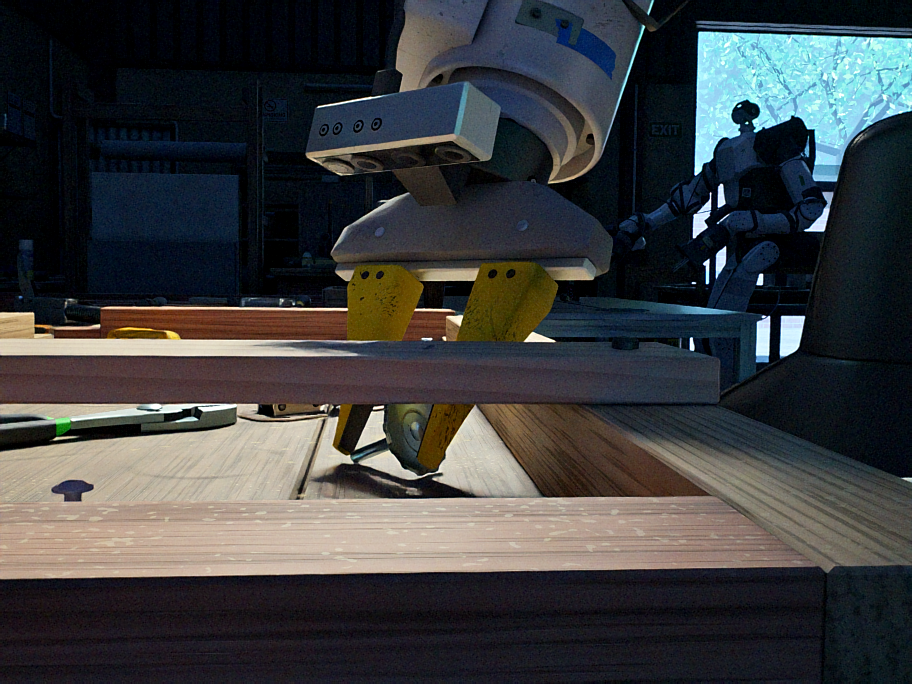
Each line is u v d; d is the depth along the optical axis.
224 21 7.970
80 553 0.140
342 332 1.015
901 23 8.331
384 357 0.297
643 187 8.232
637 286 8.070
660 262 8.287
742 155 3.351
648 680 0.136
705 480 0.194
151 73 7.824
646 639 0.135
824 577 0.138
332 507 0.169
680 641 0.136
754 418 1.220
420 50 0.460
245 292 4.831
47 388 0.288
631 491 0.244
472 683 0.134
